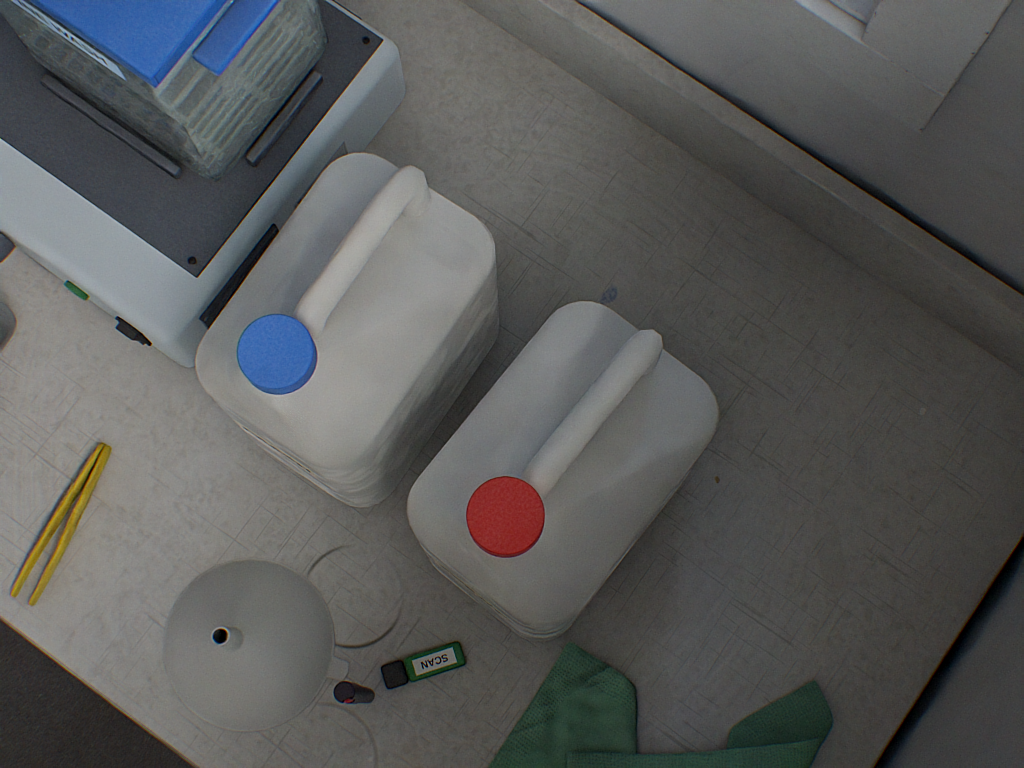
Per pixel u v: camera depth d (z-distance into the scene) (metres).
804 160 1.079
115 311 1.057
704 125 1.110
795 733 1.084
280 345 0.872
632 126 1.180
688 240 1.161
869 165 1.057
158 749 1.961
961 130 0.938
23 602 1.106
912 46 0.866
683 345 1.144
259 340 0.872
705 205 1.167
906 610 1.103
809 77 1.002
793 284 1.154
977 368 1.140
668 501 1.120
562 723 1.085
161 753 1.960
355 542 1.114
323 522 1.117
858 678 1.093
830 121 1.037
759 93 1.068
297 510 1.119
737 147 1.107
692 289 1.153
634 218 1.165
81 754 1.960
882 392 1.136
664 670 1.095
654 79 1.096
